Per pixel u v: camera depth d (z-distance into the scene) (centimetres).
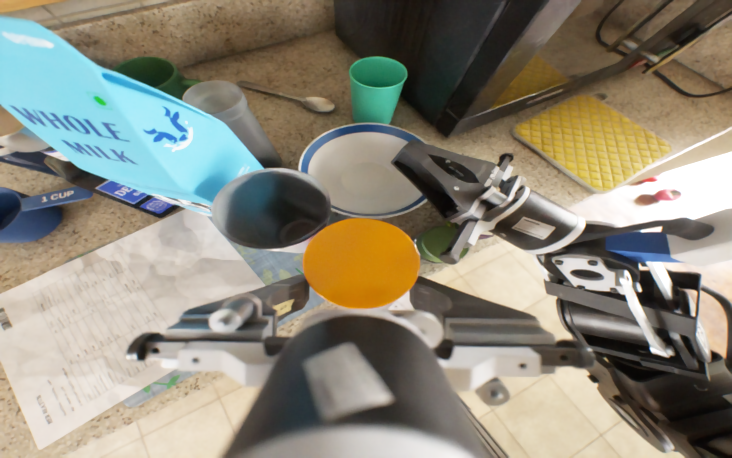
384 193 34.9
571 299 22.0
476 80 27.4
